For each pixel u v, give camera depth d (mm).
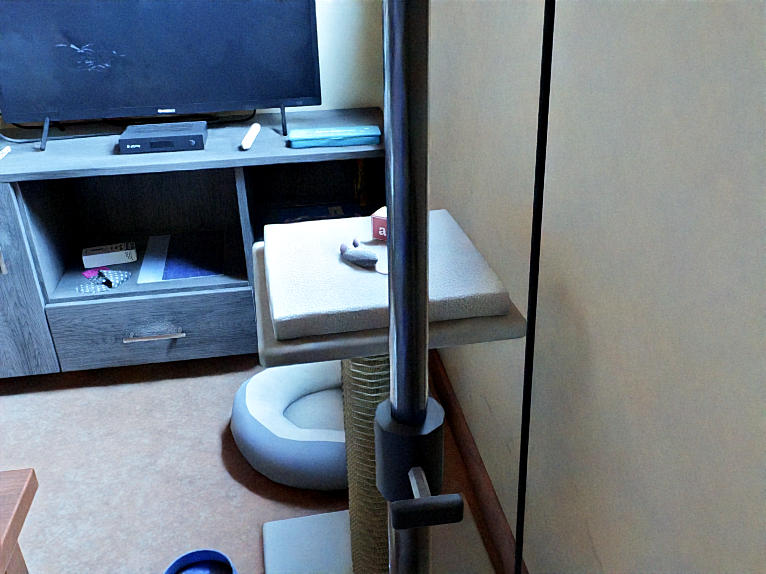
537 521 1049
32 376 1790
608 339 753
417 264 312
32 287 1586
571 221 824
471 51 1176
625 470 741
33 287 1586
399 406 347
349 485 1046
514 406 1112
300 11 1629
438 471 363
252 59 1660
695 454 604
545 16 279
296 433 1382
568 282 849
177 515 1357
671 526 656
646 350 673
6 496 817
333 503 1376
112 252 1768
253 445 1392
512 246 1050
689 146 572
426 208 303
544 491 1005
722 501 570
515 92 977
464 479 1426
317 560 1219
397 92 278
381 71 1885
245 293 1671
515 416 1111
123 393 1716
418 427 349
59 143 1666
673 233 607
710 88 537
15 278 1571
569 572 935
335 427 1536
